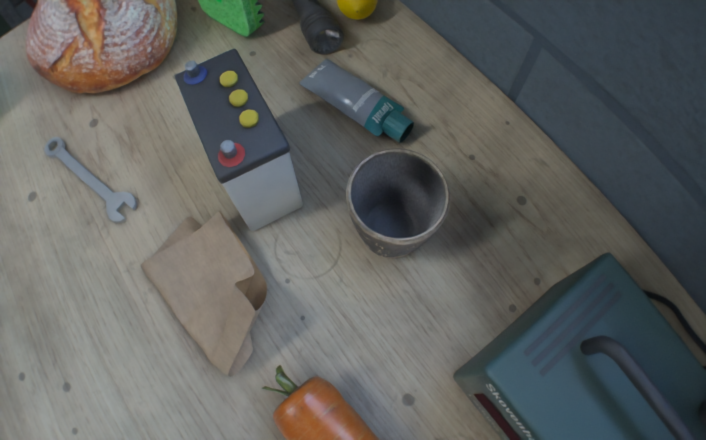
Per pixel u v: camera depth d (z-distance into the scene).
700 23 0.264
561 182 0.468
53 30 0.451
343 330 0.409
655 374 0.275
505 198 0.461
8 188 0.471
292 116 0.503
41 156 0.488
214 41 0.553
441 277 0.428
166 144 0.490
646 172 0.396
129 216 0.455
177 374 0.391
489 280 0.426
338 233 0.447
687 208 0.370
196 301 0.411
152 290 0.423
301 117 0.502
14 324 0.405
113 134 0.498
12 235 0.446
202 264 0.423
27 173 0.479
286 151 0.350
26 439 0.357
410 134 0.492
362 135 0.492
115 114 0.509
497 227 0.448
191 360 0.396
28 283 0.423
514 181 0.469
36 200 0.464
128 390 0.383
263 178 0.368
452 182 0.468
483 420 0.374
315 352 0.401
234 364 0.384
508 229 0.447
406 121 0.466
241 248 0.419
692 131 0.323
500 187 0.466
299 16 0.568
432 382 0.389
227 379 0.390
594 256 0.434
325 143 0.488
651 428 0.260
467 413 0.377
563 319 0.294
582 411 0.268
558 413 0.268
